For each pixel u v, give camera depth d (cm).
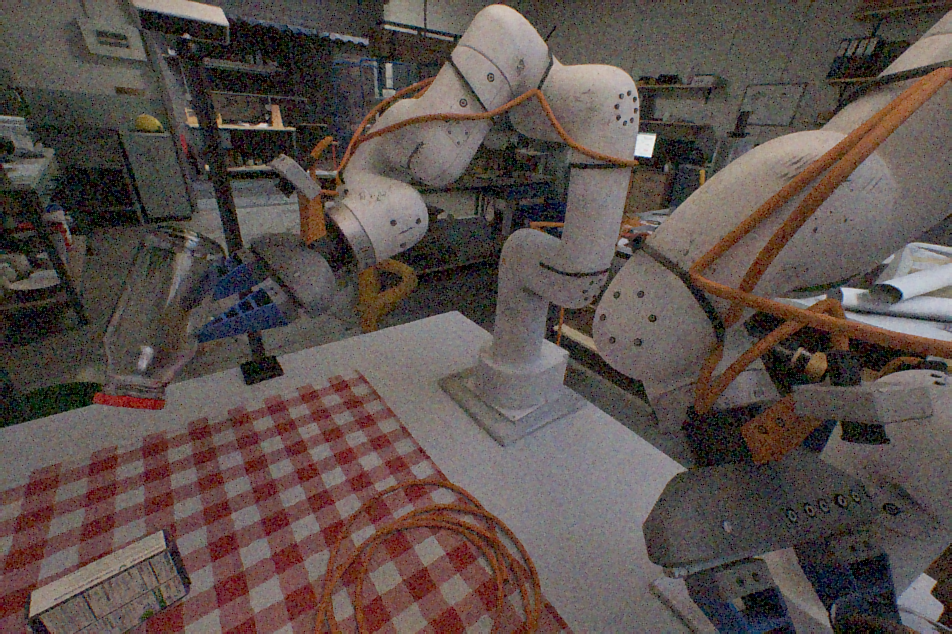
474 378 73.1
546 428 65.1
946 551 118.7
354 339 85.4
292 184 38.0
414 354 81.8
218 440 58.3
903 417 19.0
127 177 398.8
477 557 45.6
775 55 443.2
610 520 50.9
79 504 48.8
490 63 41.8
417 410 67.0
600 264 48.6
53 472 52.5
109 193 433.2
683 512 22.9
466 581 43.2
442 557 45.3
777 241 17.7
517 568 43.3
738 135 170.4
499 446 61.0
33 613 32.8
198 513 48.3
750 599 23.8
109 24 384.4
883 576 25.0
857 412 19.4
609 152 42.1
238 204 528.0
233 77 667.3
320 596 41.1
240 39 653.6
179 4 48.5
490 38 41.5
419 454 58.5
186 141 662.6
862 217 19.8
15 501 48.9
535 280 53.8
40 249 268.4
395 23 277.5
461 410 67.7
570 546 47.5
